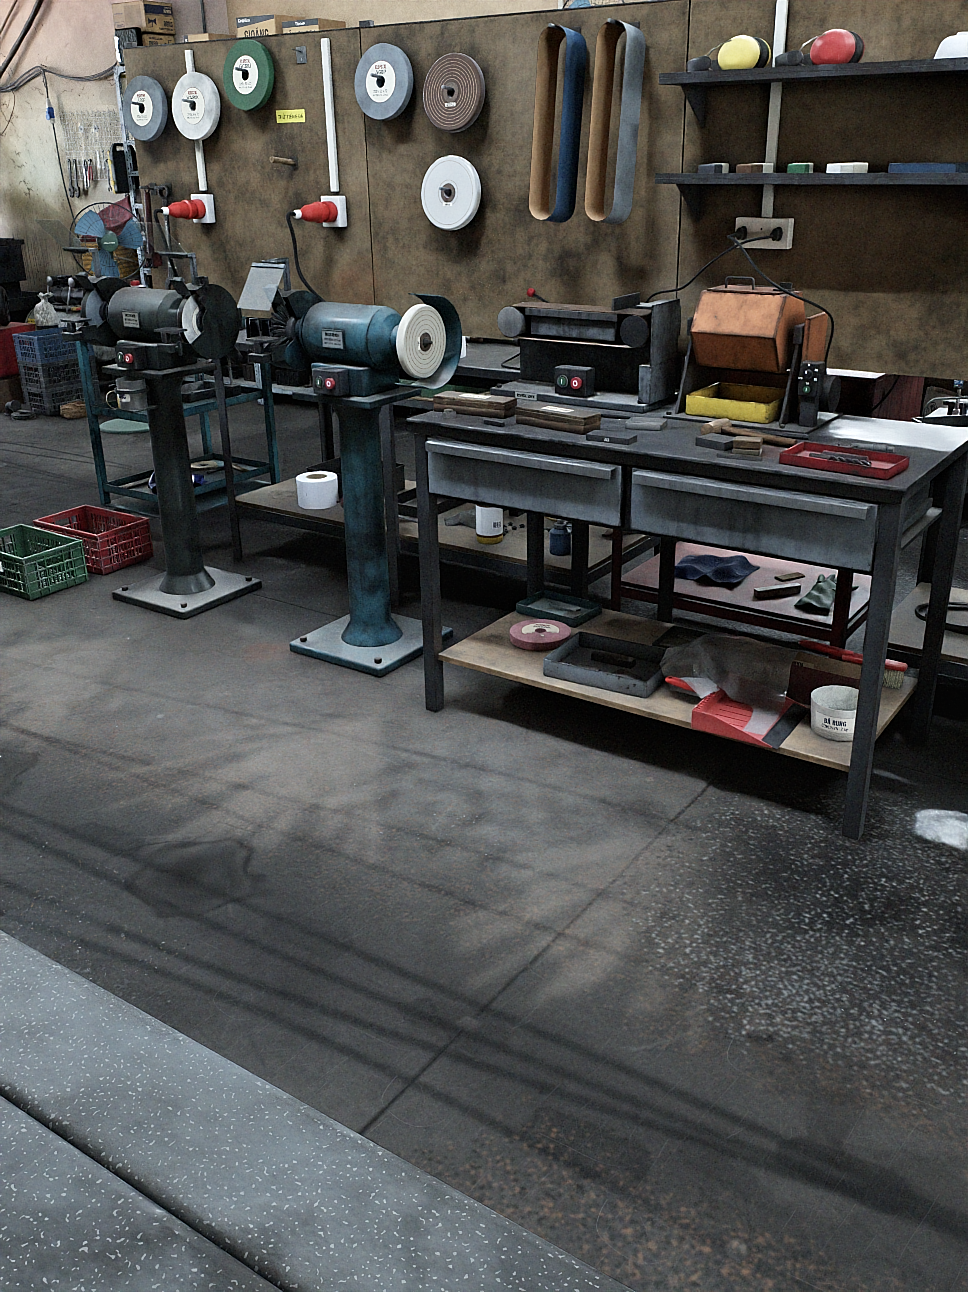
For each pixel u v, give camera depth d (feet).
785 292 8.767
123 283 12.879
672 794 9.357
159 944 7.689
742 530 8.354
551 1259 0.883
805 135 9.046
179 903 8.105
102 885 8.318
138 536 14.723
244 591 13.678
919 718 9.944
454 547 12.846
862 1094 6.384
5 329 23.478
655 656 10.280
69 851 8.730
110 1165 0.976
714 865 8.429
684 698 9.650
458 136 10.787
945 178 8.087
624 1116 6.267
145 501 15.787
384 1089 6.473
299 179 12.015
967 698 10.877
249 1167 0.967
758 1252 5.486
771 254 9.507
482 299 11.239
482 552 12.643
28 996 1.168
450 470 9.694
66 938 7.763
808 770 9.680
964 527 15.657
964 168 8.267
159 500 13.189
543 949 7.579
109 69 24.445
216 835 8.902
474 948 7.599
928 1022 6.897
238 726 10.582
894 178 8.273
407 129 11.074
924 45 8.375
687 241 9.875
